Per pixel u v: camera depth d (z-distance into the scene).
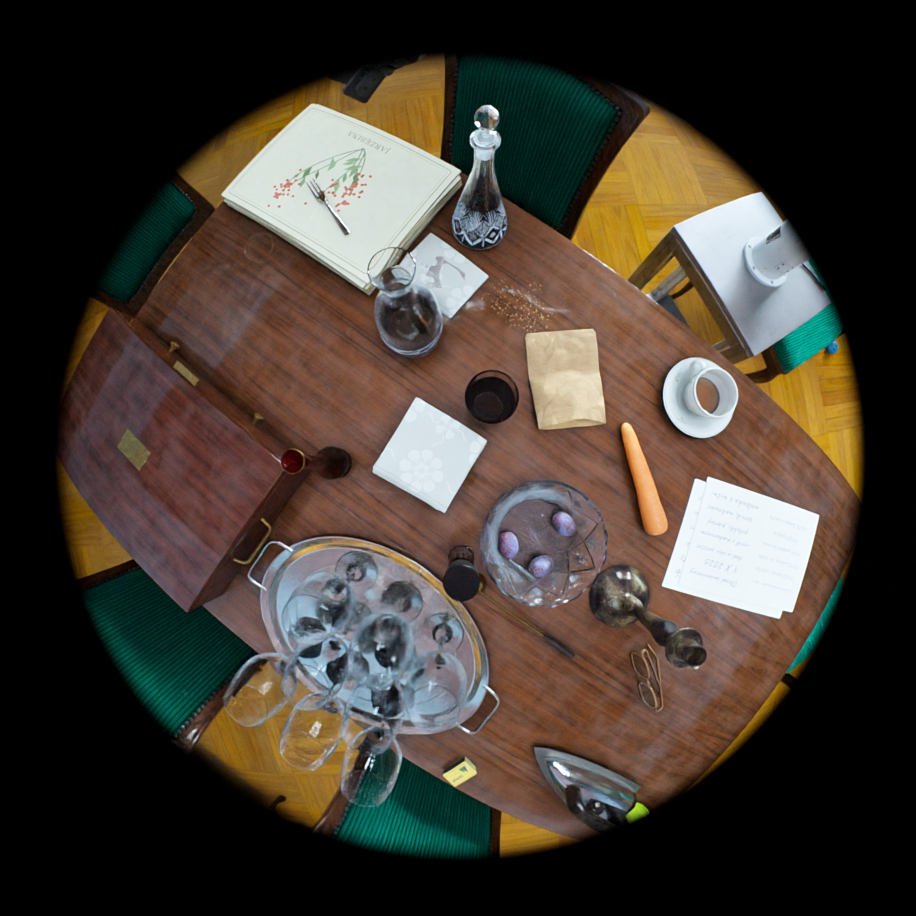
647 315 0.640
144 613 0.641
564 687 0.617
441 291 0.637
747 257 0.677
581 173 0.670
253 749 1.361
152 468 0.532
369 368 0.639
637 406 0.634
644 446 0.631
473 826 0.660
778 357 0.981
